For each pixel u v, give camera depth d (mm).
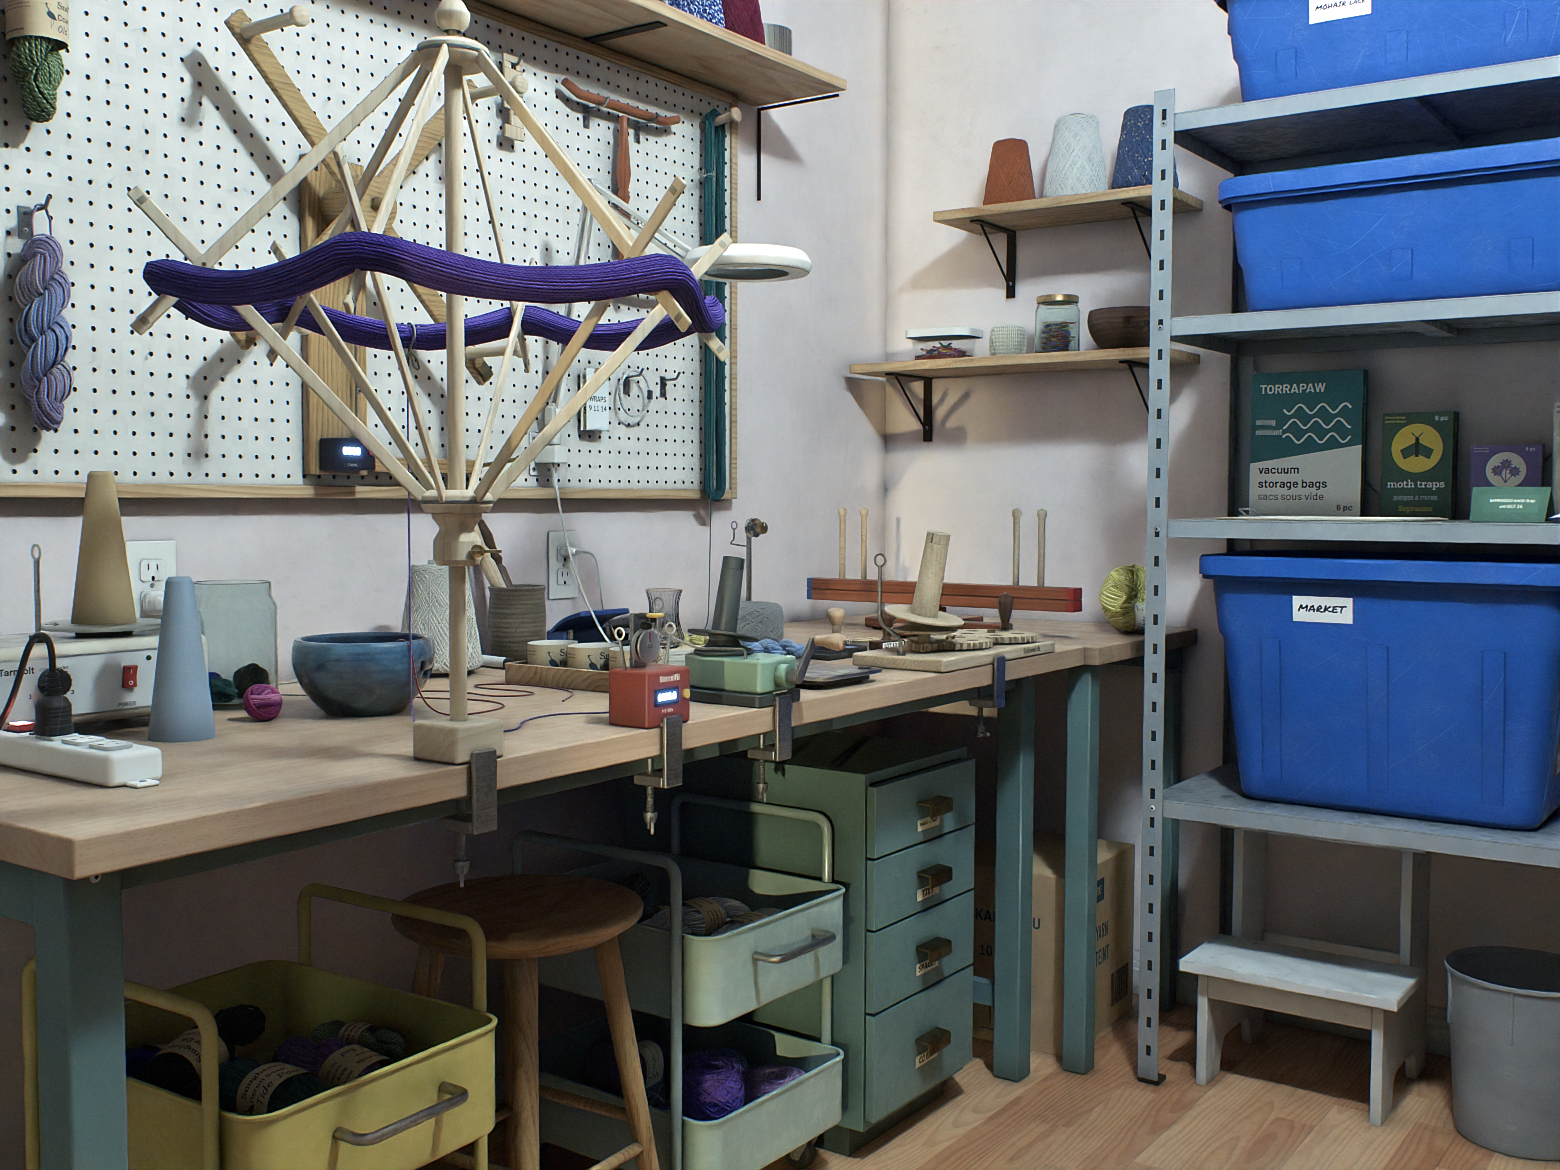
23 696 1538
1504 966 2514
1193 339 2714
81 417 1834
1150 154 2861
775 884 2332
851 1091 2304
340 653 1705
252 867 2079
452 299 1441
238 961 2066
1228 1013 2699
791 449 3101
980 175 3236
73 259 1819
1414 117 2485
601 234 2579
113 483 1689
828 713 1953
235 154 1994
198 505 1992
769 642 2361
